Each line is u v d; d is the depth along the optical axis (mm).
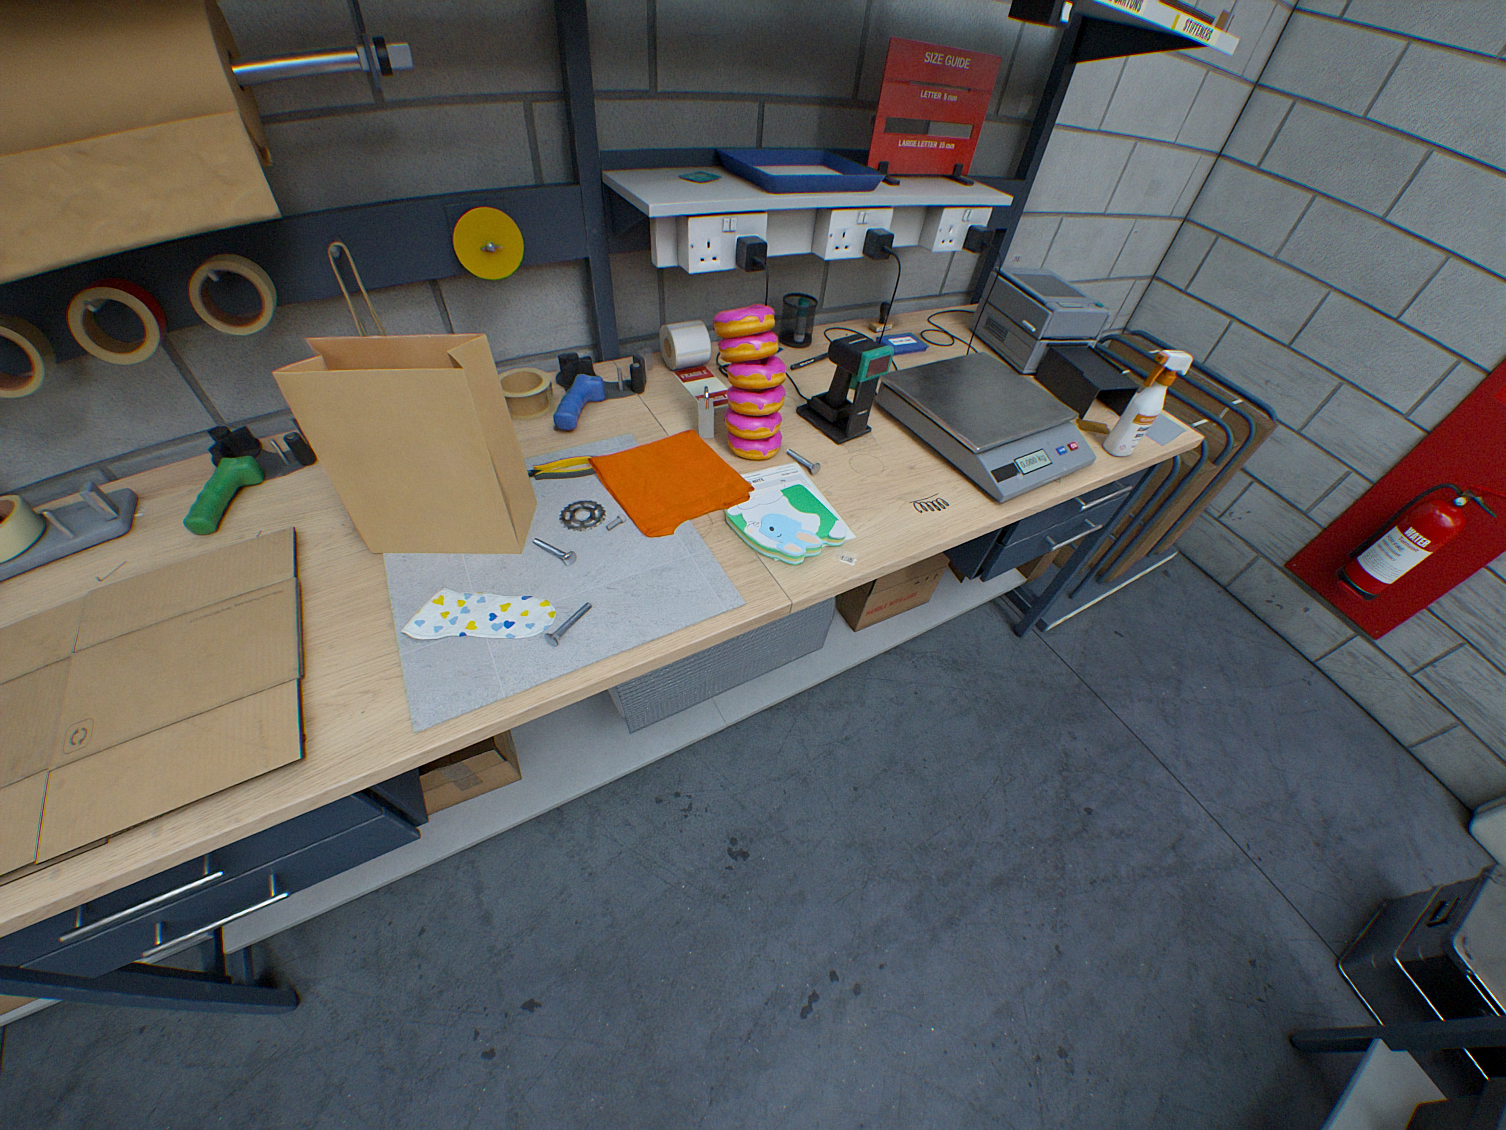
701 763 1514
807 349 1235
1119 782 1597
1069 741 1672
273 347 836
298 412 563
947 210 1004
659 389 1063
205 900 615
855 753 1579
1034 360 1240
